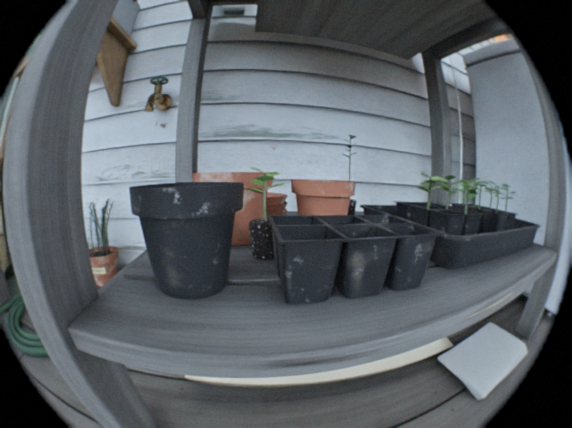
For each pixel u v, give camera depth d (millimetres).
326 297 181
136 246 687
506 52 306
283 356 122
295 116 686
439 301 163
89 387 104
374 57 670
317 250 169
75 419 117
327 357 126
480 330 330
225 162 683
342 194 330
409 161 751
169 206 149
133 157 647
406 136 732
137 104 614
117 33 437
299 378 274
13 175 74
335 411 247
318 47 655
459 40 412
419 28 363
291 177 707
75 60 99
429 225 320
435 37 374
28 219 82
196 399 262
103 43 404
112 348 110
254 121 673
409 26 369
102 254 590
